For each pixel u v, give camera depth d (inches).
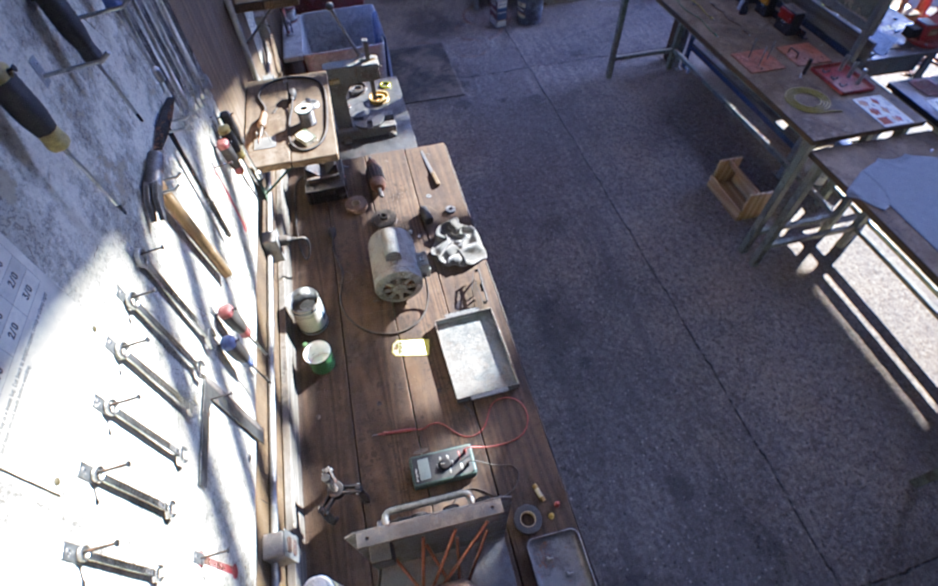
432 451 57.30
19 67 22.55
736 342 104.68
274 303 63.99
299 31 121.49
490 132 150.03
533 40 181.99
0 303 18.75
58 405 20.73
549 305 111.96
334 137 64.42
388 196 82.85
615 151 142.93
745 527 83.49
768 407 95.93
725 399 97.24
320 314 65.33
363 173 86.54
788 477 88.04
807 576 78.78
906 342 103.16
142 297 29.66
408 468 56.24
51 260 22.29
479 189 135.26
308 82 72.51
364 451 57.57
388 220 78.52
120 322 26.80
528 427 58.60
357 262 74.57
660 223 125.66
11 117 21.44
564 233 124.70
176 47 42.52
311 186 80.37
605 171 137.96
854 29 106.53
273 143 63.98
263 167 61.74
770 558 80.57
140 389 27.39
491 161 142.02
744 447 91.53
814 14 115.23
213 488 33.70
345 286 71.96
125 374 26.25
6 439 17.72
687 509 85.57
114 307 26.52
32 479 18.51
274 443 49.65
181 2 50.86
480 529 41.76
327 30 131.44
